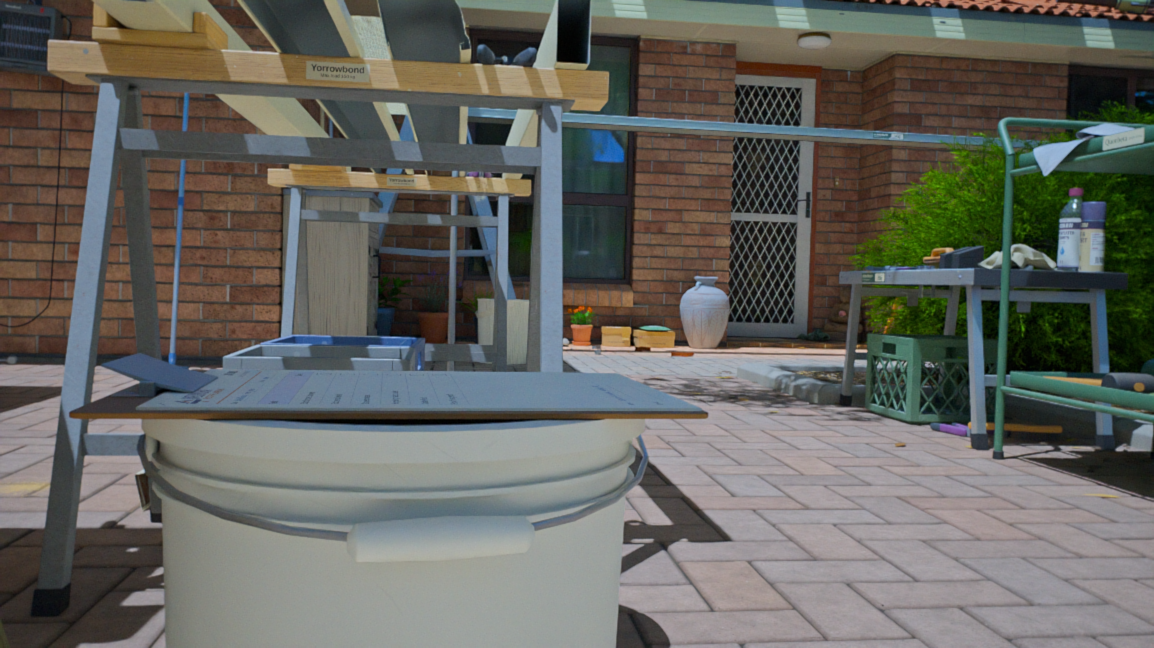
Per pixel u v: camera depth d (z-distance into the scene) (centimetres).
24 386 354.8
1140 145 204.2
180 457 52.0
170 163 453.4
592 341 699.7
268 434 47.3
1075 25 684.2
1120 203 406.0
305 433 46.9
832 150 779.4
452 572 49.1
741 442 273.2
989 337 405.5
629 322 702.3
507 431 48.8
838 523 180.6
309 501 48.1
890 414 329.4
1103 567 155.8
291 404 51.7
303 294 313.8
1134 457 262.9
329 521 48.0
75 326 129.9
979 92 729.6
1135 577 151.0
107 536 158.0
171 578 53.9
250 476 48.9
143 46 139.0
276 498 48.5
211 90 146.0
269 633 49.0
